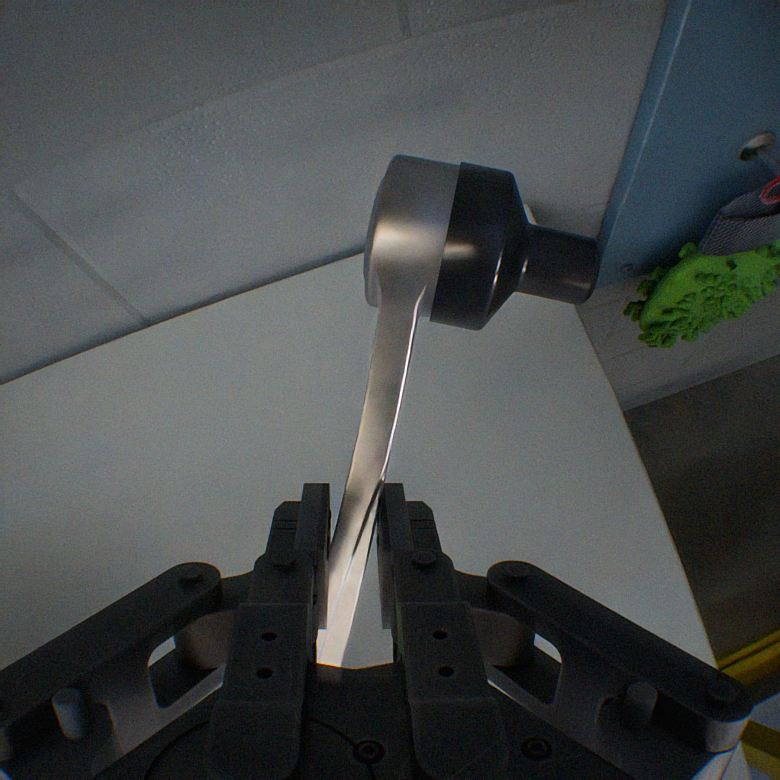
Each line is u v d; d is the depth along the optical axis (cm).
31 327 37.8
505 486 36.0
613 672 10.0
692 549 113.8
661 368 99.8
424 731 7.7
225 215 34.8
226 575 35.9
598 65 31.6
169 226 34.0
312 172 33.8
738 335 96.4
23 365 41.5
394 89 29.7
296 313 40.6
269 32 24.4
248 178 32.6
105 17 20.8
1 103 22.4
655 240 50.1
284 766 7.0
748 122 37.0
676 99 33.1
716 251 44.7
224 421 38.8
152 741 8.2
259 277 41.9
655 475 118.9
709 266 46.8
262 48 25.1
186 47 23.7
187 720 8.6
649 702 9.1
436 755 7.3
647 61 32.1
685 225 49.1
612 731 9.3
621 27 29.2
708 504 116.0
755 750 50.4
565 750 8.3
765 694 78.0
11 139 24.4
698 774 8.4
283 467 37.6
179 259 37.1
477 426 37.2
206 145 29.3
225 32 23.6
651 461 119.8
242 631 9.9
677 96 32.9
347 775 7.9
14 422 40.3
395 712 9.1
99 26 21.1
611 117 36.4
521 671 12.5
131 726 10.2
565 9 27.4
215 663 12.2
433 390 38.2
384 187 13.2
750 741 52.1
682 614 32.7
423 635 10.0
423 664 9.4
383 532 14.5
